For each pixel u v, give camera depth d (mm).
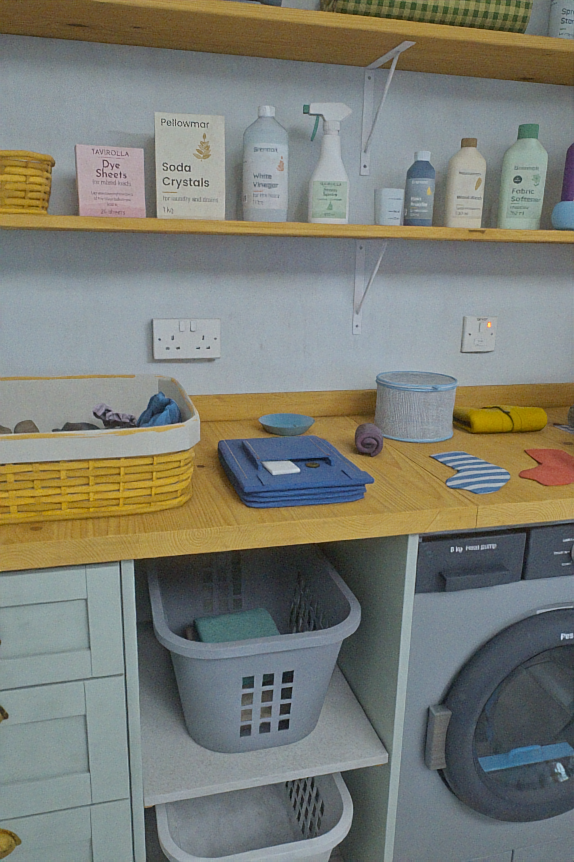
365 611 1269
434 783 1267
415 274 1591
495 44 1262
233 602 1699
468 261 1616
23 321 1403
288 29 1201
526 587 1199
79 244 1391
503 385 1713
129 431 952
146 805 1089
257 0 1169
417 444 1392
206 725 1157
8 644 940
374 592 1220
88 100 1327
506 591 1190
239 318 1514
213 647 1057
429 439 1403
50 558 911
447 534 1128
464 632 1191
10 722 963
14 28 1228
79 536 920
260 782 1134
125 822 1057
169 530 946
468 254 1611
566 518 1112
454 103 1508
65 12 1137
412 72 1468
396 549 1116
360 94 1453
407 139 1503
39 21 1186
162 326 1443
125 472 973
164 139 1254
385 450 1345
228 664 1091
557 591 1219
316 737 1226
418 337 1635
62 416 1344
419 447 1371
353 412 1621
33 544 900
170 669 1414
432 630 1172
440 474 1208
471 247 1609
